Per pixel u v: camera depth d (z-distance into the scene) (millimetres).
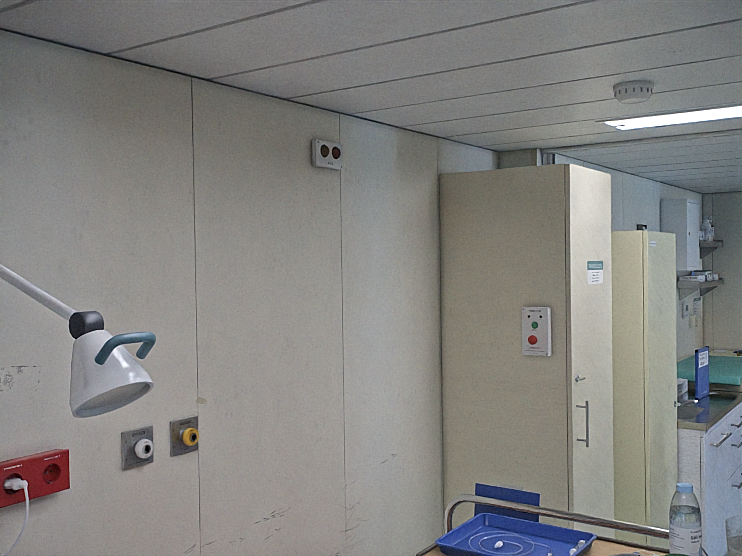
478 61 1850
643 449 3266
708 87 2179
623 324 3300
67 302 1670
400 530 2746
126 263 1794
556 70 1950
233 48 1708
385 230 2671
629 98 2098
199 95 1978
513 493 2513
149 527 1848
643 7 1473
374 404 2615
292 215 2272
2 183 1553
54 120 1646
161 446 1877
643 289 3259
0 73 1551
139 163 1825
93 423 1723
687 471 3620
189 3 1412
